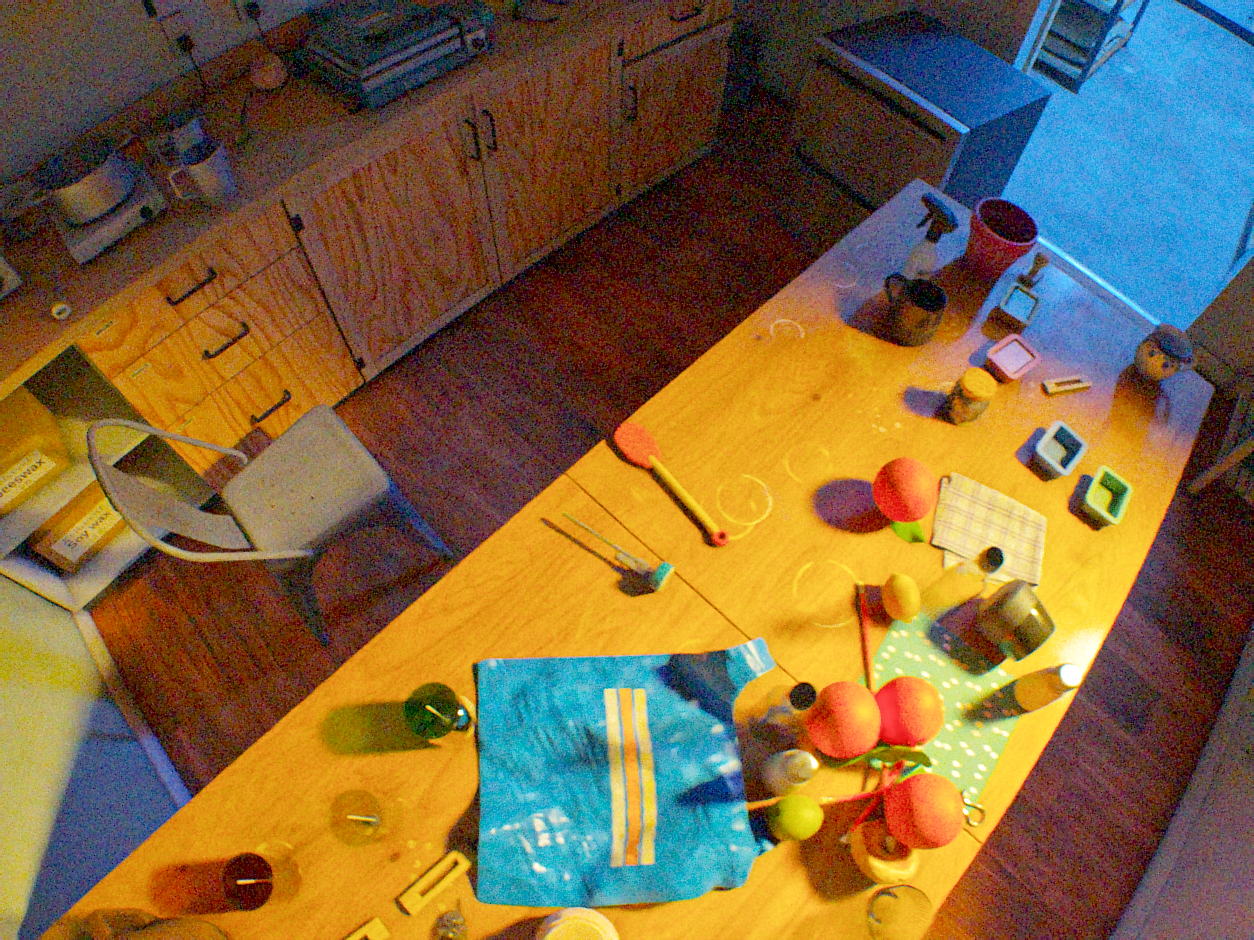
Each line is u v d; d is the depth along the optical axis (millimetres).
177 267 1361
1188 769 1659
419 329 2178
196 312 1501
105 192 1270
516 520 1044
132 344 1411
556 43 1739
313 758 868
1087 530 1046
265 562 1494
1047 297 1300
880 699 855
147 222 1389
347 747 878
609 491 1070
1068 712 1759
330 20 1590
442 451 2142
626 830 834
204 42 1558
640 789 850
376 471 1606
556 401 2236
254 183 1440
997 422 1145
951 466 1100
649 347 2346
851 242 1349
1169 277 2648
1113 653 1839
